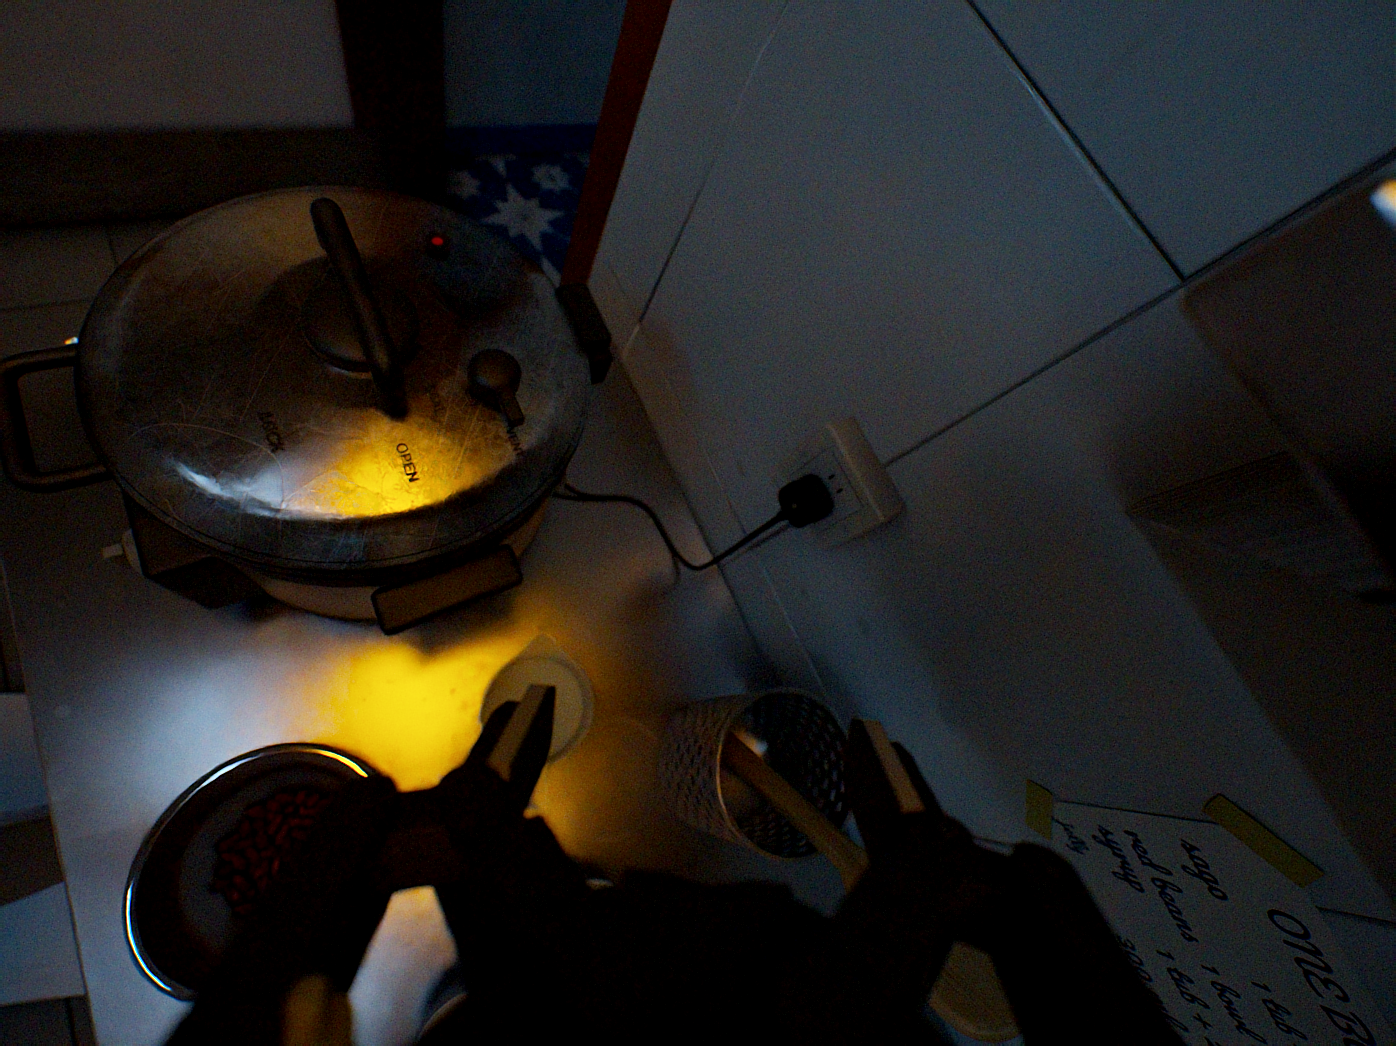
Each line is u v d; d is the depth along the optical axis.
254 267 0.379
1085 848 0.401
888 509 0.437
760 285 0.510
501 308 0.434
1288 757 0.288
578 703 0.531
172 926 0.423
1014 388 0.352
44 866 0.839
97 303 0.361
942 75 0.329
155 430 0.331
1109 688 0.354
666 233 0.609
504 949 0.106
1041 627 0.381
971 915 0.119
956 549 0.419
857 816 0.155
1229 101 0.238
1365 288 0.073
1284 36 0.221
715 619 0.696
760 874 0.606
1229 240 0.250
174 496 0.331
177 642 0.516
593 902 0.094
